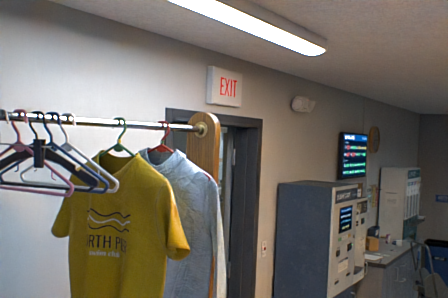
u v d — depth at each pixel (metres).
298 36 2.341
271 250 3.951
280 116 3.949
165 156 1.946
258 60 3.433
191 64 2.949
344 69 3.672
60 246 2.227
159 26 2.507
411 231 6.507
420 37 2.495
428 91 4.857
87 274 1.723
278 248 3.936
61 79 2.180
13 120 1.385
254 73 3.570
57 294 2.228
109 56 2.406
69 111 2.226
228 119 3.296
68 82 2.213
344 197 3.905
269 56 3.252
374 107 6.006
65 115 1.551
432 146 8.000
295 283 3.877
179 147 7.360
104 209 1.722
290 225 3.888
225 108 3.281
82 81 2.278
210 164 2.122
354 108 5.405
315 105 4.516
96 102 2.354
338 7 2.014
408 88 4.682
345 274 4.040
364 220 4.642
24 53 2.022
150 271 1.655
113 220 1.717
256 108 3.623
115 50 2.436
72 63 2.225
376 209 6.322
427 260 7.745
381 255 5.128
